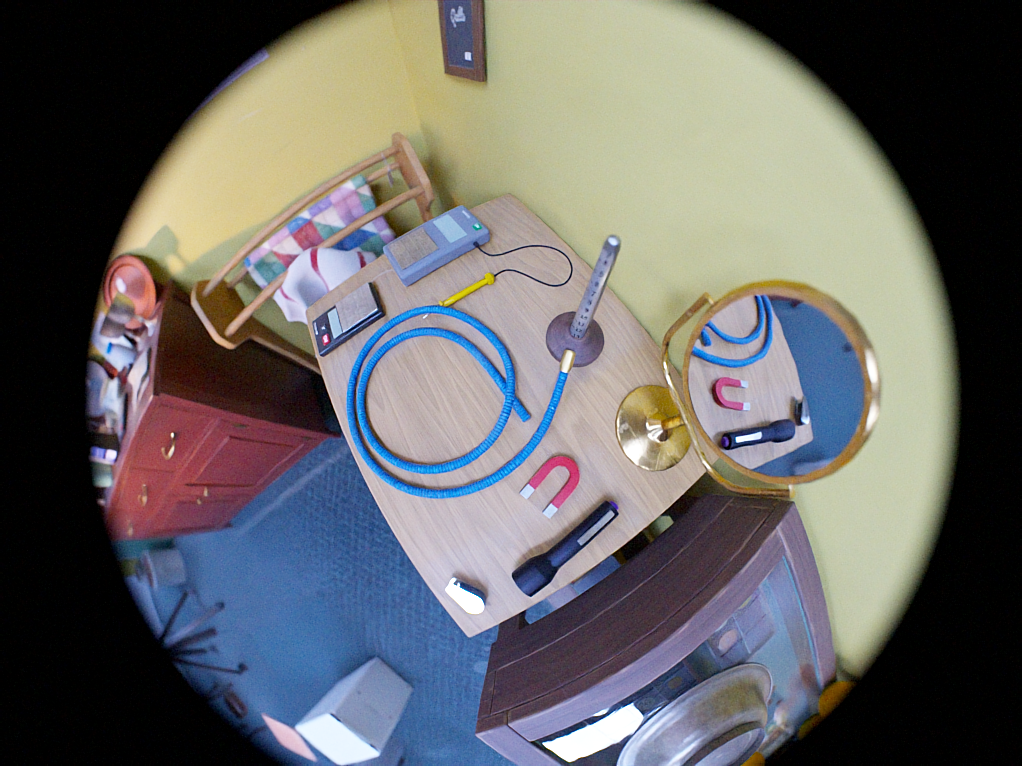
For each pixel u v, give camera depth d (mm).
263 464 815
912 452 76
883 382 98
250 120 224
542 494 320
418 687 833
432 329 357
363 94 364
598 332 350
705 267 228
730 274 206
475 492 320
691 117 126
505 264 396
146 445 287
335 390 350
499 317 373
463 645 910
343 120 402
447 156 563
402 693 749
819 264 118
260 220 477
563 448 332
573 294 383
